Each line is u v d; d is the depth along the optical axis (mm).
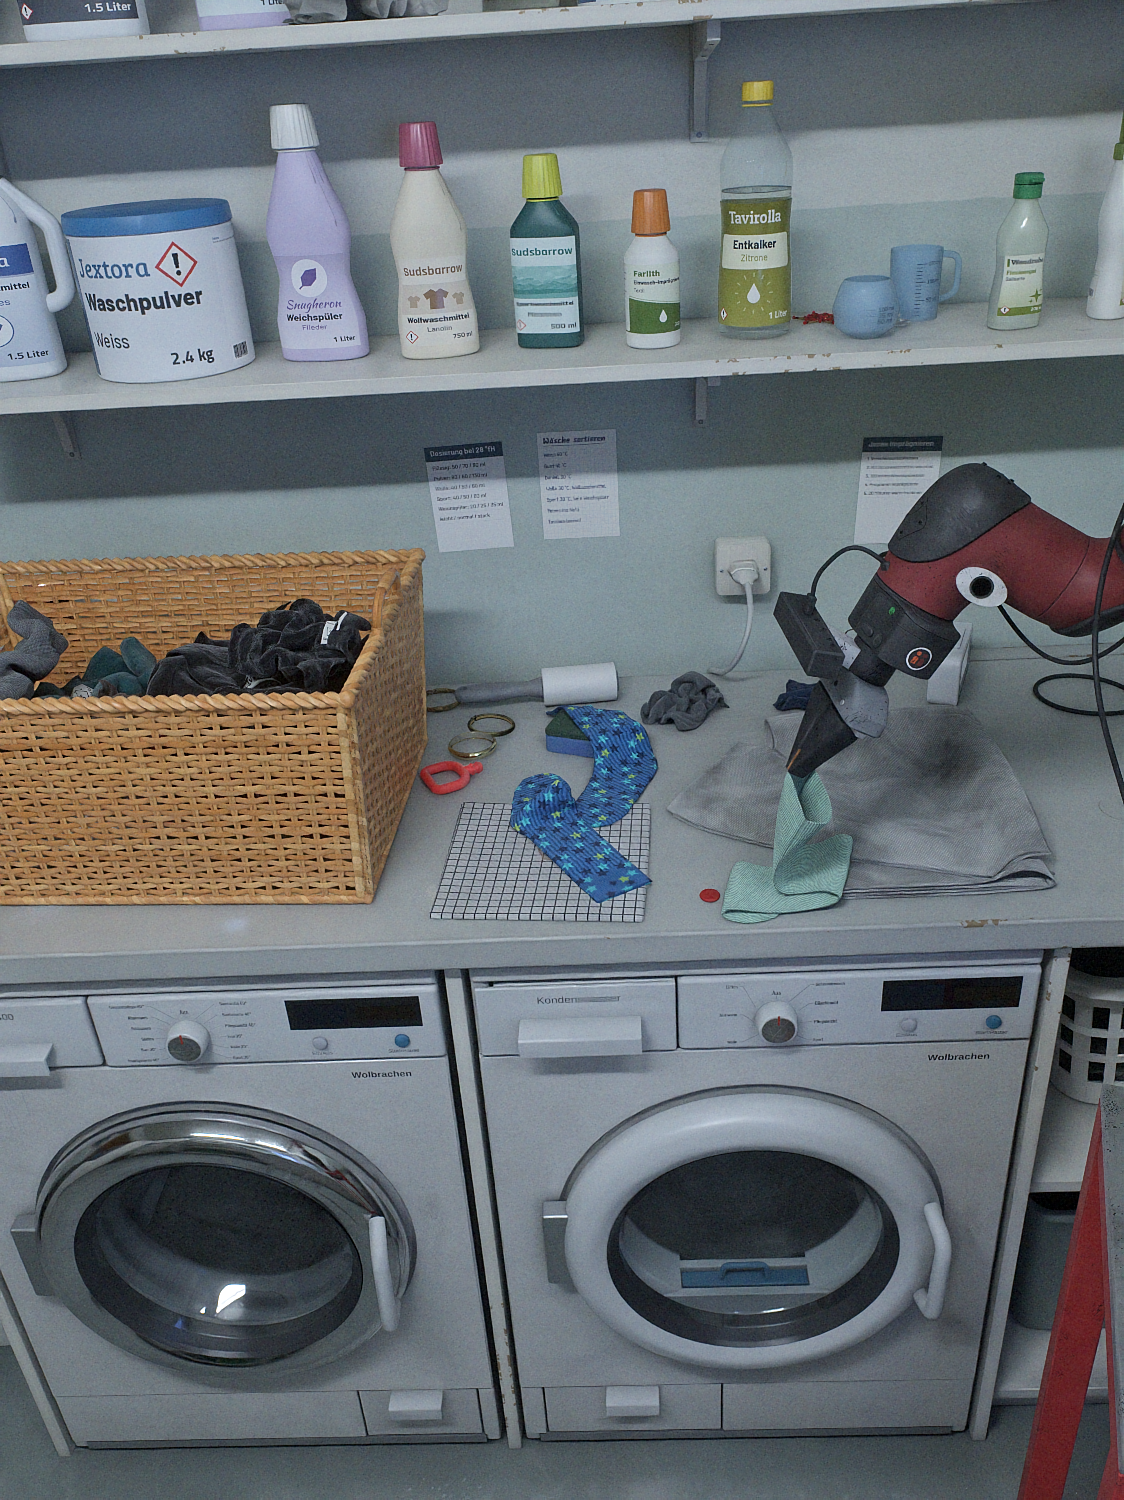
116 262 1350
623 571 1744
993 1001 1311
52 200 1521
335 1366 1638
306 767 1235
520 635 1795
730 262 1405
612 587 1756
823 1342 1527
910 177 1492
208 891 1336
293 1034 1350
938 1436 1703
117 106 1469
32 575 1571
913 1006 1316
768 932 1252
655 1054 1361
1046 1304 1709
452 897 1321
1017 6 1405
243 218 1527
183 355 1404
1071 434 1640
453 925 1287
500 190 1507
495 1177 1460
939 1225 1389
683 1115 1373
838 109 1458
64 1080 1395
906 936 1251
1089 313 1435
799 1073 1371
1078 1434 1695
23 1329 1628
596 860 1352
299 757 1228
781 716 1540
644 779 1513
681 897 1307
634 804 1460
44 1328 1609
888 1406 1664
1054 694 1655
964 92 1447
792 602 1171
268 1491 1689
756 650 1801
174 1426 1712
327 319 1439
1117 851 1335
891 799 1417
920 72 1438
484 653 1810
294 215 1386
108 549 1741
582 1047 1307
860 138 1473
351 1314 1522
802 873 1309
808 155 1483
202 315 1399
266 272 1557
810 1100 1375
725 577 1710
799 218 1517
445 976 1312
